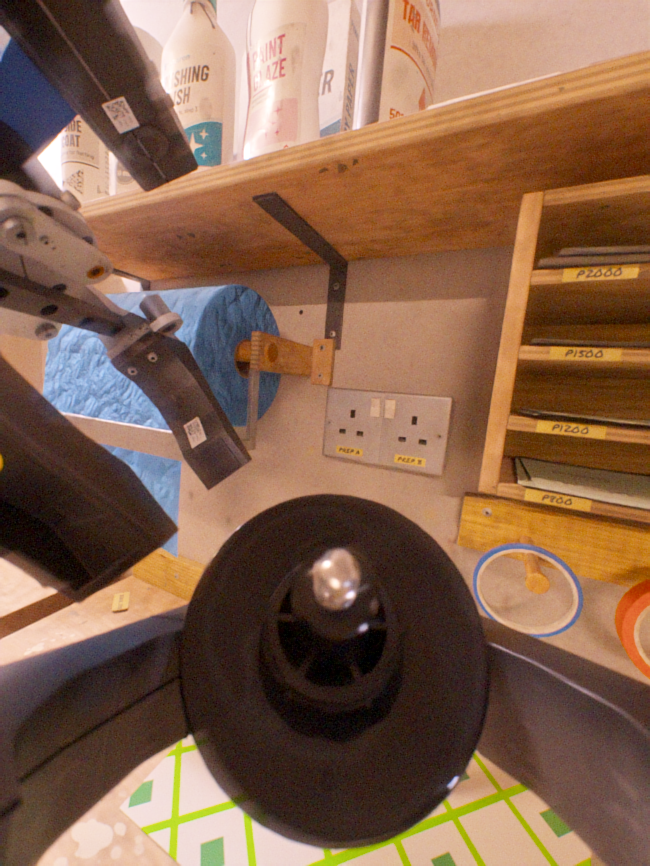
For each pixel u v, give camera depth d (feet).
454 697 0.248
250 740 0.236
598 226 0.779
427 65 0.887
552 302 0.851
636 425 0.711
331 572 0.189
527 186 0.858
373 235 1.192
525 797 1.143
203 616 0.284
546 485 0.751
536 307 0.906
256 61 1.053
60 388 1.378
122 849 0.952
